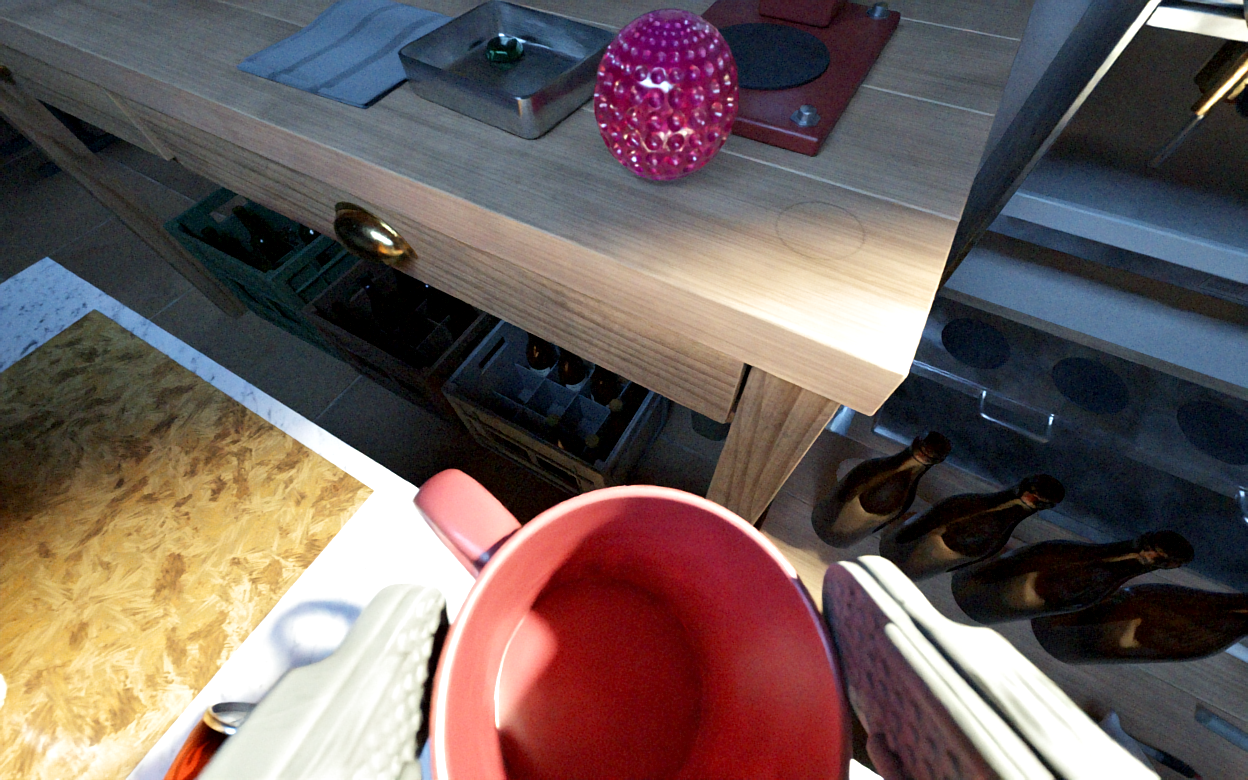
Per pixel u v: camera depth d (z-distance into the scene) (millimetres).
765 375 320
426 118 355
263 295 1197
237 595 282
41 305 412
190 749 201
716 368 331
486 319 1094
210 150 505
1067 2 539
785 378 273
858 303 249
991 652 70
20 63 613
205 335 1432
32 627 276
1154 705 523
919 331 238
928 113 338
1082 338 781
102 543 300
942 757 67
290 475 321
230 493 315
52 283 425
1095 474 659
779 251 271
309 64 392
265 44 426
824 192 296
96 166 1063
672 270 265
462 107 346
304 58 397
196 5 476
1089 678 538
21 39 494
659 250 274
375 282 1248
